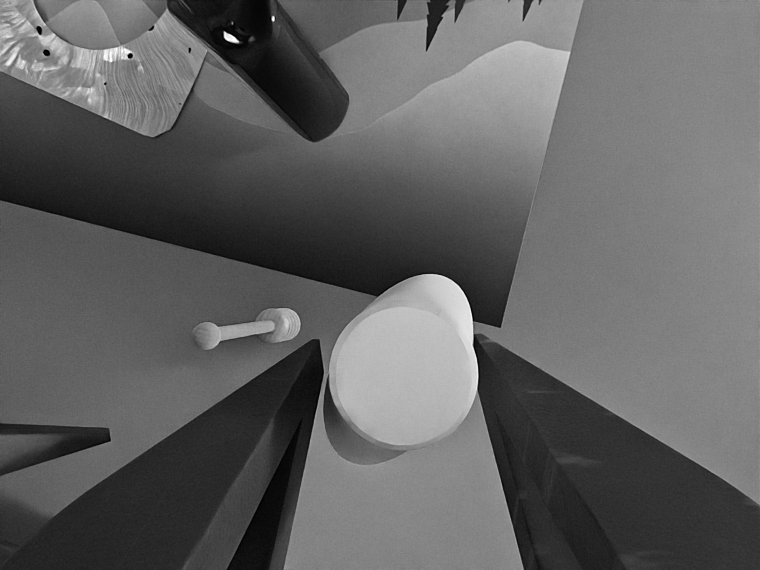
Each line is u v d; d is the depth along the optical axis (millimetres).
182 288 368
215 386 362
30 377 383
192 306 366
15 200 389
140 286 372
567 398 89
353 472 345
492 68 340
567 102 333
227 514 70
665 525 62
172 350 367
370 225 349
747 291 314
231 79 367
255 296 359
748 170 316
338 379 87
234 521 73
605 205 327
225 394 360
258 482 82
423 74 346
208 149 367
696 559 57
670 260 320
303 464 109
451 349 88
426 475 338
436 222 342
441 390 87
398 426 87
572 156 331
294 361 108
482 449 334
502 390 99
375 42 352
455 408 87
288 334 336
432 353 88
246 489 77
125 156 377
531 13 337
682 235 320
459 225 340
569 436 79
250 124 363
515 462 99
